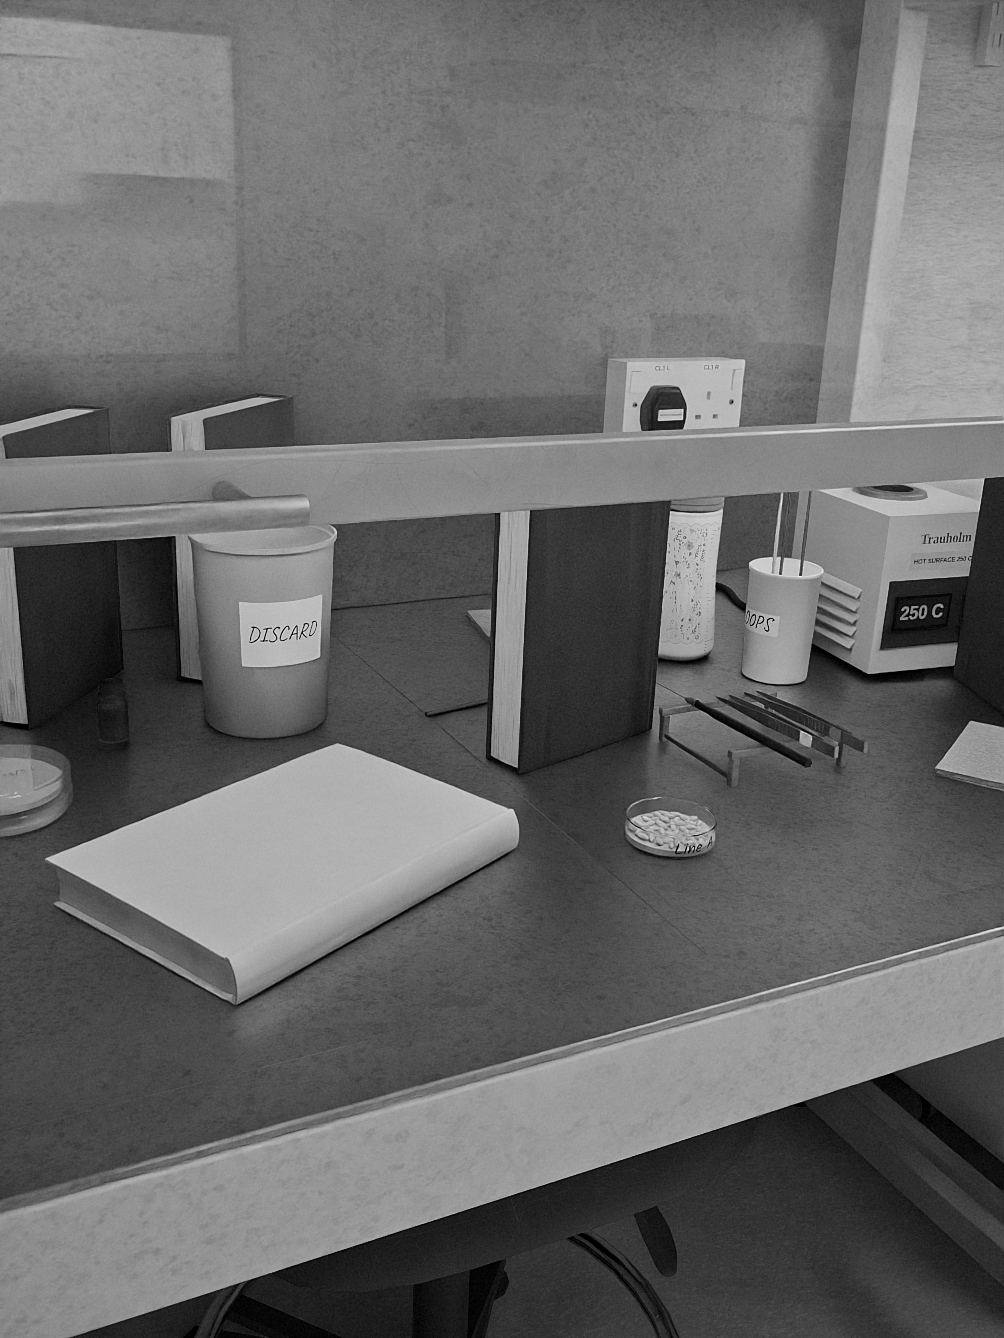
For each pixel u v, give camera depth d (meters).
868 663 1.180
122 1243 0.566
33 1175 0.549
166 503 0.462
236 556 0.948
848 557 1.195
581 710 0.984
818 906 0.793
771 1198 1.700
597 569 0.954
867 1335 1.498
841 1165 1.765
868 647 1.178
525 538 0.907
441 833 0.806
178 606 1.096
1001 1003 0.797
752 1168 1.752
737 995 0.696
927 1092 1.758
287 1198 0.599
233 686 0.987
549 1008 0.678
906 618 1.173
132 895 0.717
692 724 1.067
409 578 1.351
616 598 0.977
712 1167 0.999
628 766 0.981
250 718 0.993
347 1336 1.468
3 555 0.961
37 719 1.008
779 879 0.824
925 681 1.190
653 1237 1.109
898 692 1.159
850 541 1.190
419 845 0.790
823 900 0.801
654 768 0.980
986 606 1.142
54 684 1.025
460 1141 0.635
